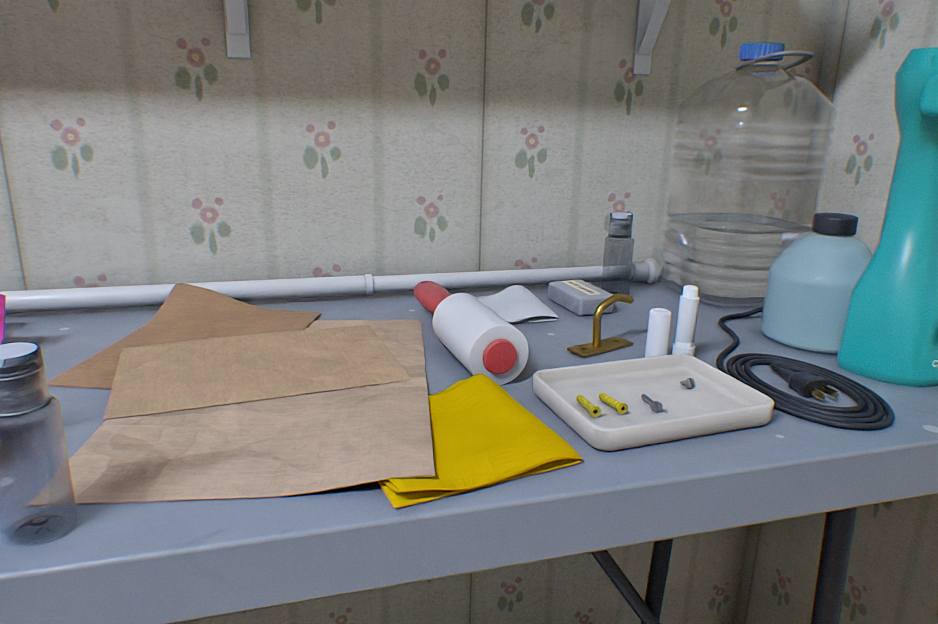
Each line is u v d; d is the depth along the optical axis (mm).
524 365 561
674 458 449
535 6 822
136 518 371
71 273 762
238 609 365
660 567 956
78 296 698
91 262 765
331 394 529
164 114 743
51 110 713
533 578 1071
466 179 858
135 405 499
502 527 398
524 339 554
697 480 430
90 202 747
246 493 395
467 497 399
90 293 702
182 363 577
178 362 579
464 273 817
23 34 688
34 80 701
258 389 531
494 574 1047
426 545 387
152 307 739
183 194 771
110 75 719
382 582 386
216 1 727
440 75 813
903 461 479
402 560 385
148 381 539
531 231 903
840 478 466
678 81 901
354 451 433
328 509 384
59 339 636
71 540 351
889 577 897
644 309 778
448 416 486
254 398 516
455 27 803
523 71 840
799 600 1059
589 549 421
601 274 862
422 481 397
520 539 404
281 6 745
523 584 1069
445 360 609
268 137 779
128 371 560
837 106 933
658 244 963
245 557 357
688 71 901
